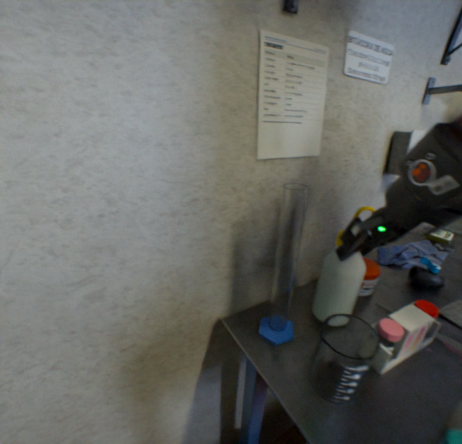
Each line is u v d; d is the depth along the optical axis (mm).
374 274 443
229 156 342
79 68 223
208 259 388
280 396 290
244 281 446
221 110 312
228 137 331
